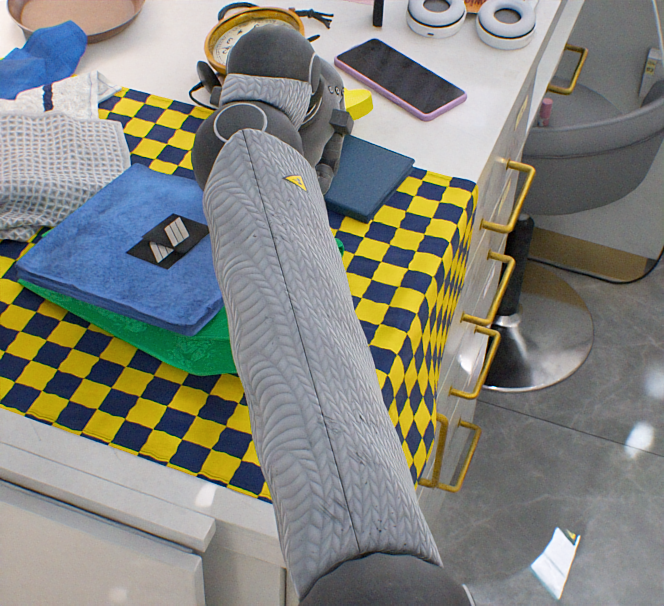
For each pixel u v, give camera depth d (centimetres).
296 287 82.6
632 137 187.6
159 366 112.2
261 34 98.6
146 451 105.1
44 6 154.7
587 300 249.9
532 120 178.5
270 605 107.1
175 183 121.7
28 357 112.3
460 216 128.9
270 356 79.9
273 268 83.7
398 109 142.3
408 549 72.4
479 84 146.6
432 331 124.8
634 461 220.4
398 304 118.9
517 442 222.6
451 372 161.3
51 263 112.2
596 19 216.6
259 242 85.3
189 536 99.5
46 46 145.5
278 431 77.1
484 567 203.2
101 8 154.7
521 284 234.7
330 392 77.3
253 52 98.1
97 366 111.9
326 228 88.2
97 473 103.4
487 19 151.2
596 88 226.1
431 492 179.6
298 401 76.9
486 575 202.1
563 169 188.7
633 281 251.4
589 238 250.2
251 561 103.2
